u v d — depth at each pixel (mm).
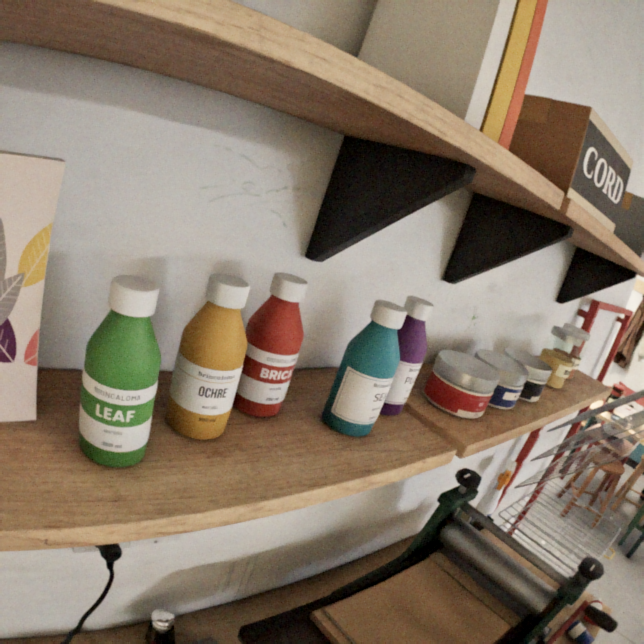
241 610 717
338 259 550
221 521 306
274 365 422
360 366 438
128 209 379
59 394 354
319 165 480
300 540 768
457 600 646
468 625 590
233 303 350
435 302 703
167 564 590
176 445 355
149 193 385
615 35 771
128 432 293
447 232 653
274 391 433
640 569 2105
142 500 281
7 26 192
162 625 547
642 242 742
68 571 483
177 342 464
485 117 341
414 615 599
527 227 583
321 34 412
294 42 198
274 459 383
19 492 236
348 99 253
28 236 259
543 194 389
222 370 355
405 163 413
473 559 715
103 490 275
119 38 210
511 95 347
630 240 761
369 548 962
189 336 351
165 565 589
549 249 884
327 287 558
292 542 756
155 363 295
